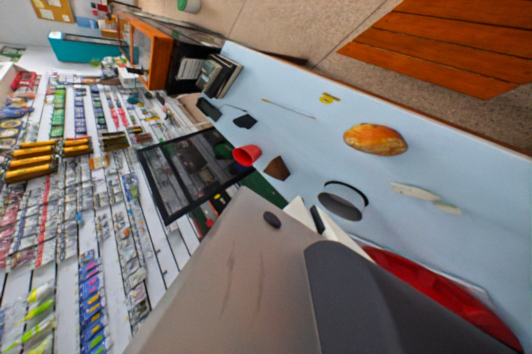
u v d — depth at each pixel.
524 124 0.541
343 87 0.391
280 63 0.508
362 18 0.800
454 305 0.293
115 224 1.104
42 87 2.264
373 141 0.322
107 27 3.634
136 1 3.667
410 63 0.465
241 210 0.051
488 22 0.364
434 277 0.316
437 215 0.312
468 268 0.295
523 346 0.267
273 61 0.527
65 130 1.724
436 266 0.327
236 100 0.710
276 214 0.056
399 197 0.350
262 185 1.493
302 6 1.002
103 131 1.845
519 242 0.251
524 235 0.246
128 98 2.422
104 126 1.860
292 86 0.492
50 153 1.443
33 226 1.005
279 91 0.531
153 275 0.966
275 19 1.158
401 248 0.365
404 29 0.461
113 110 2.181
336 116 0.415
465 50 0.393
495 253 0.270
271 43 1.222
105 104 2.289
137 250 1.043
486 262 0.279
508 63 0.356
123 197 1.301
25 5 2.913
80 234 1.042
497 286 0.275
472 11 0.376
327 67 0.962
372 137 0.324
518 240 0.251
